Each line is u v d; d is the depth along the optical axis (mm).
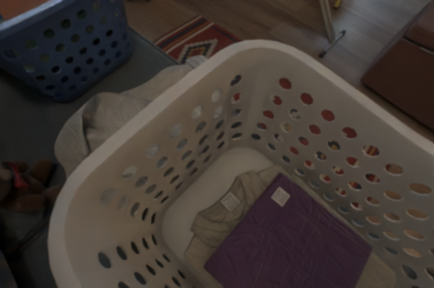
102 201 375
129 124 220
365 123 243
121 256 394
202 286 359
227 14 1360
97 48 478
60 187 409
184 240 404
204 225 364
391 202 282
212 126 349
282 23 1329
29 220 429
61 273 160
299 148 371
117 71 593
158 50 651
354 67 1175
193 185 450
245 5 1410
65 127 364
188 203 435
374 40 1286
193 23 1309
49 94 484
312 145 342
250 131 433
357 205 837
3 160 477
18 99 557
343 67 1172
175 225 416
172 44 1225
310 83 271
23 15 310
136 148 232
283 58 273
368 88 1109
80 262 175
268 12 1379
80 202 199
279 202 333
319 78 255
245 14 1363
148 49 636
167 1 1437
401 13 1419
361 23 1361
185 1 1432
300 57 261
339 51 1229
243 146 484
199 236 357
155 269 282
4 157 480
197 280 366
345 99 245
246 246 308
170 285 275
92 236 210
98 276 180
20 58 355
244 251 305
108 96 397
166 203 409
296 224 321
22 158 479
